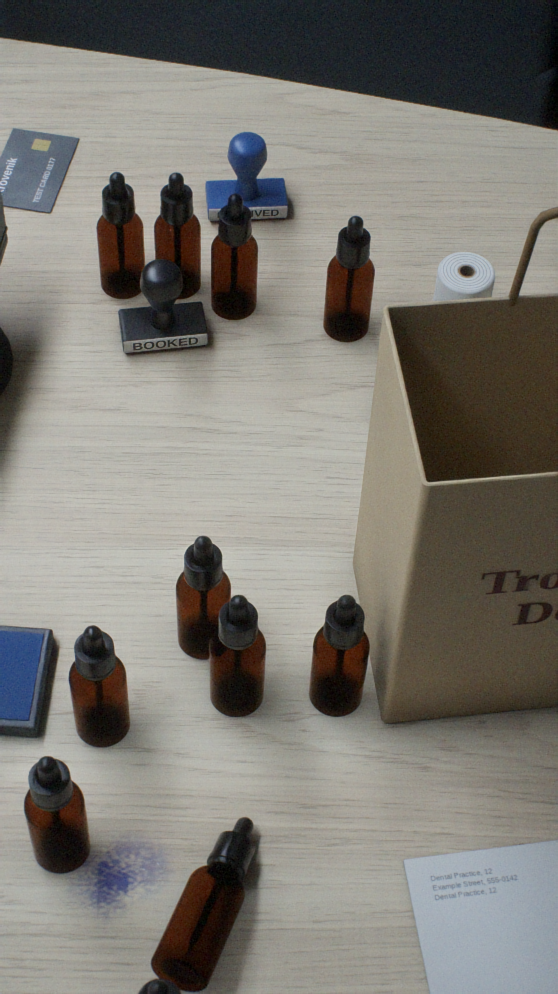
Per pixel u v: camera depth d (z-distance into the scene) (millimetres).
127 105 1312
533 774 972
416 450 808
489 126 1312
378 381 898
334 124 1307
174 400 1133
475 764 975
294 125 1304
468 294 1125
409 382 917
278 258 1217
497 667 950
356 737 983
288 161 1279
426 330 884
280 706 994
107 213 1127
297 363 1156
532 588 885
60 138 1284
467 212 1252
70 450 1104
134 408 1128
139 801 954
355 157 1285
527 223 1247
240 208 1105
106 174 1264
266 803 956
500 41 1999
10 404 1126
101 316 1177
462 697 974
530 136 1306
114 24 1966
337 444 1115
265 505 1083
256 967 897
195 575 946
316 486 1093
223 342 1166
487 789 966
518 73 2039
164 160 1275
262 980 893
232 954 901
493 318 883
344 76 2038
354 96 1328
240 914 915
